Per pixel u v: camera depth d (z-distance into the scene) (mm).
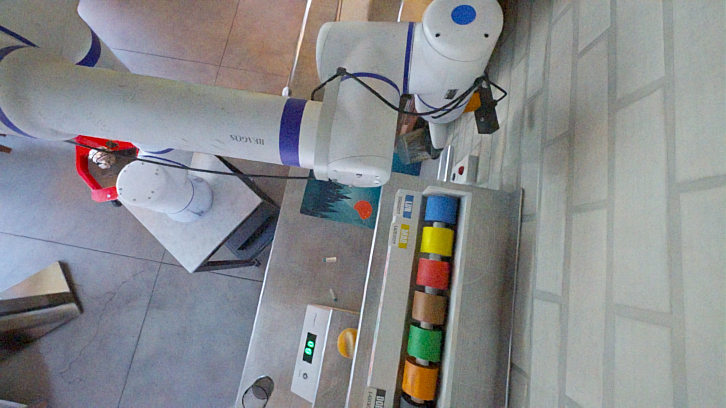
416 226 521
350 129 374
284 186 2027
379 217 555
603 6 413
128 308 1875
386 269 512
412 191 534
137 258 1935
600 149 373
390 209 558
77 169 1964
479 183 753
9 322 1832
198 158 1223
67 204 2005
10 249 1947
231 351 1825
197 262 1142
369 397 468
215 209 1182
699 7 280
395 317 492
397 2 1338
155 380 1795
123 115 373
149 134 387
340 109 387
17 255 1940
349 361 884
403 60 397
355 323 905
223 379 1796
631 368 285
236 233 1646
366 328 517
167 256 1937
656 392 260
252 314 1867
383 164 381
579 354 349
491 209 557
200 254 1148
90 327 1854
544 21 565
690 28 285
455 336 444
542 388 398
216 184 1202
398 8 1332
